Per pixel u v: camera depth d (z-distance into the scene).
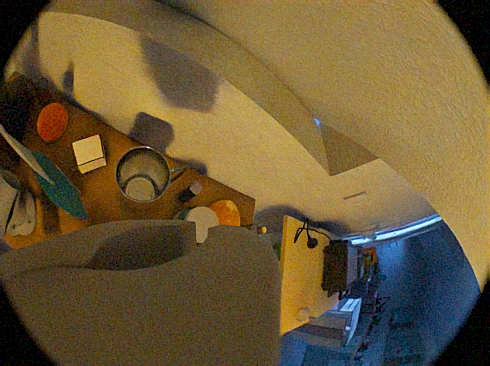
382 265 3.008
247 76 0.235
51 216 0.133
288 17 0.102
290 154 0.308
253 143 0.298
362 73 0.107
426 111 0.056
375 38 0.051
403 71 0.053
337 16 0.060
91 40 0.085
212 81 0.190
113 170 0.269
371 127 0.186
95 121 0.250
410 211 0.463
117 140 0.288
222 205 0.386
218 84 0.194
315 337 0.767
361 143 0.277
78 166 0.184
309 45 0.134
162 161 0.222
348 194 0.415
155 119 0.265
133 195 0.271
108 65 0.142
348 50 0.093
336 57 0.119
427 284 1.204
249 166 0.371
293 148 0.291
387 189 0.346
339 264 0.473
